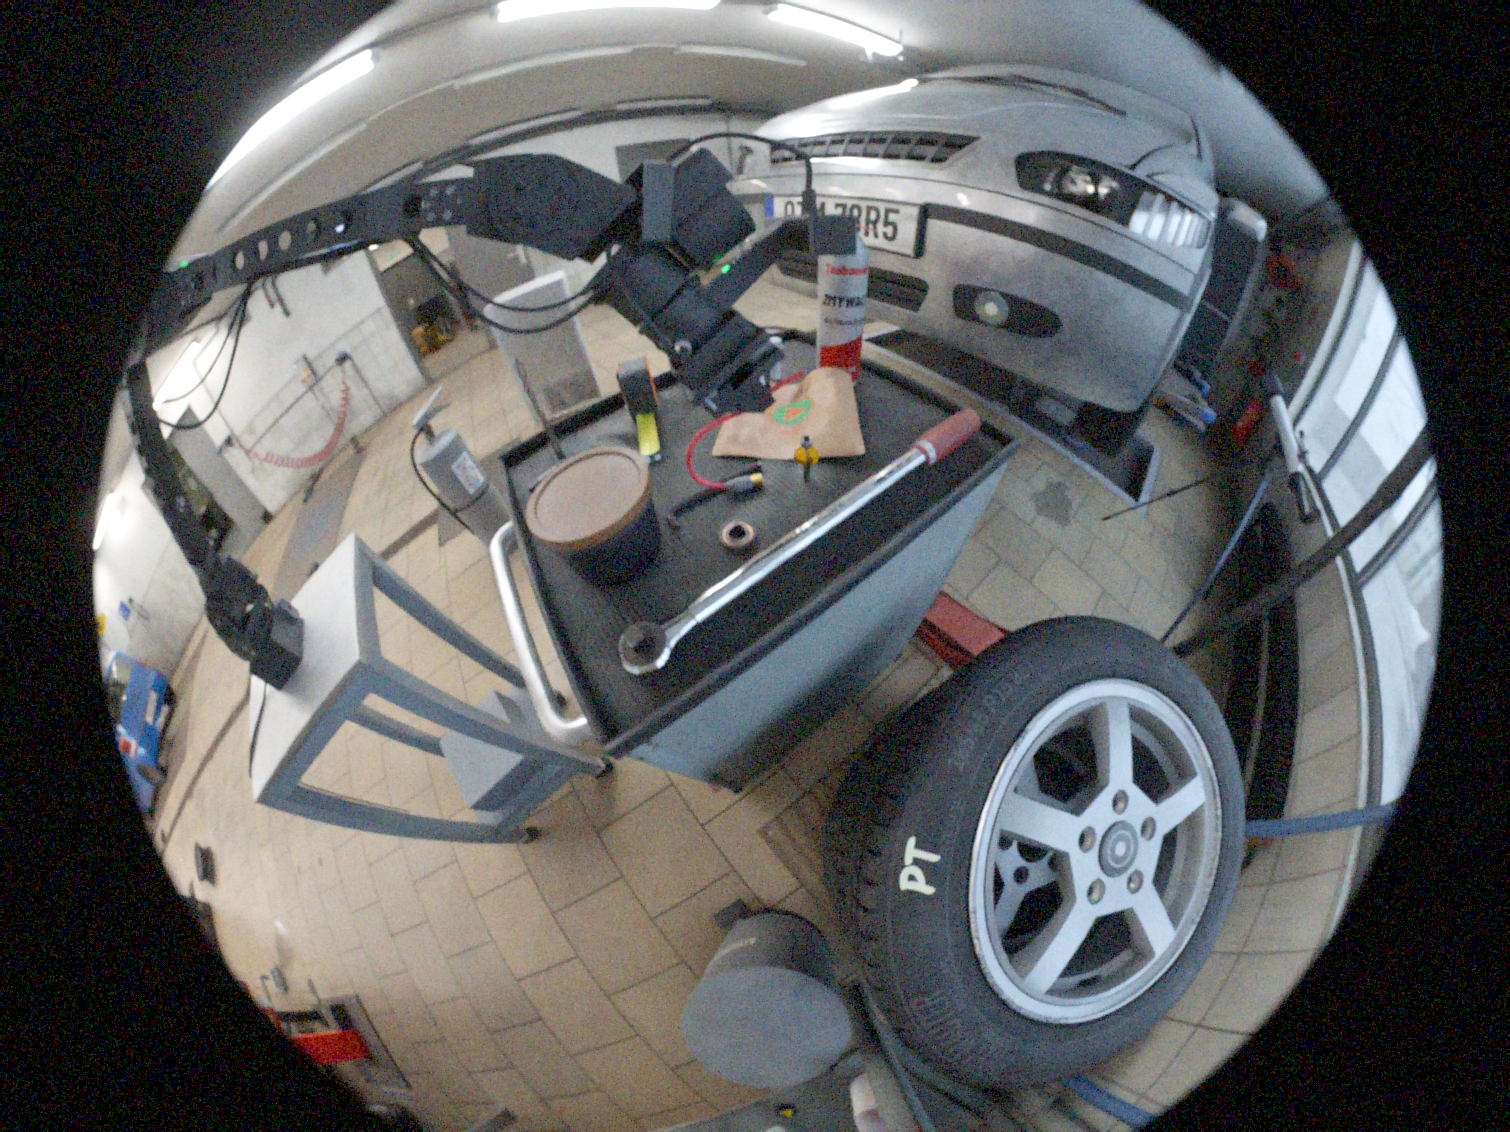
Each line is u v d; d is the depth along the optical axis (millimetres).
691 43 1028
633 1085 350
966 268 571
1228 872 134
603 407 495
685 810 906
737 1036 309
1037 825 267
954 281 612
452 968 494
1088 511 1474
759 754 602
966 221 494
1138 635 359
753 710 379
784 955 458
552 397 2159
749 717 388
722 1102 334
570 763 766
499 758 694
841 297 394
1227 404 1985
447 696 445
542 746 655
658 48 1026
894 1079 209
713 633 290
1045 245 429
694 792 936
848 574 294
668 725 251
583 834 852
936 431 376
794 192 712
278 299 1058
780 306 3166
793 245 194
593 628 296
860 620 414
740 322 219
